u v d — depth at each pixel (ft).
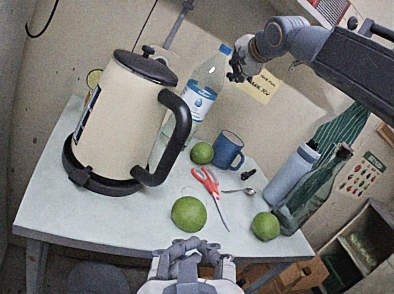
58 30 1.674
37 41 1.665
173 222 1.384
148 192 1.493
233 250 1.429
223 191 1.962
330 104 2.865
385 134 3.582
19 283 2.519
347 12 1.773
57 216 0.989
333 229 5.274
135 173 1.273
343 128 3.060
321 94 2.732
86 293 2.982
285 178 2.066
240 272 4.658
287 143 3.050
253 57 1.477
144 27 1.866
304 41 1.006
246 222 1.764
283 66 2.390
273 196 2.140
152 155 1.876
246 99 2.514
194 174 1.918
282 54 1.379
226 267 0.700
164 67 1.254
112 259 3.604
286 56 2.330
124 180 1.310
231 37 2.092
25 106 1.933
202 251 0.891
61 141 1.421
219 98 2.429
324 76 0.975
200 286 0.509
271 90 2.521
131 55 1.127
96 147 1.170
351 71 0.798
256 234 1.625
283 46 1.157
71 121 1.655
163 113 1.262
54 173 1.184
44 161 1.206
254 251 1.516
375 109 0.751
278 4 1.814
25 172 2.312
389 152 4.050
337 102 2.879
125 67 1.044
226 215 1.715
